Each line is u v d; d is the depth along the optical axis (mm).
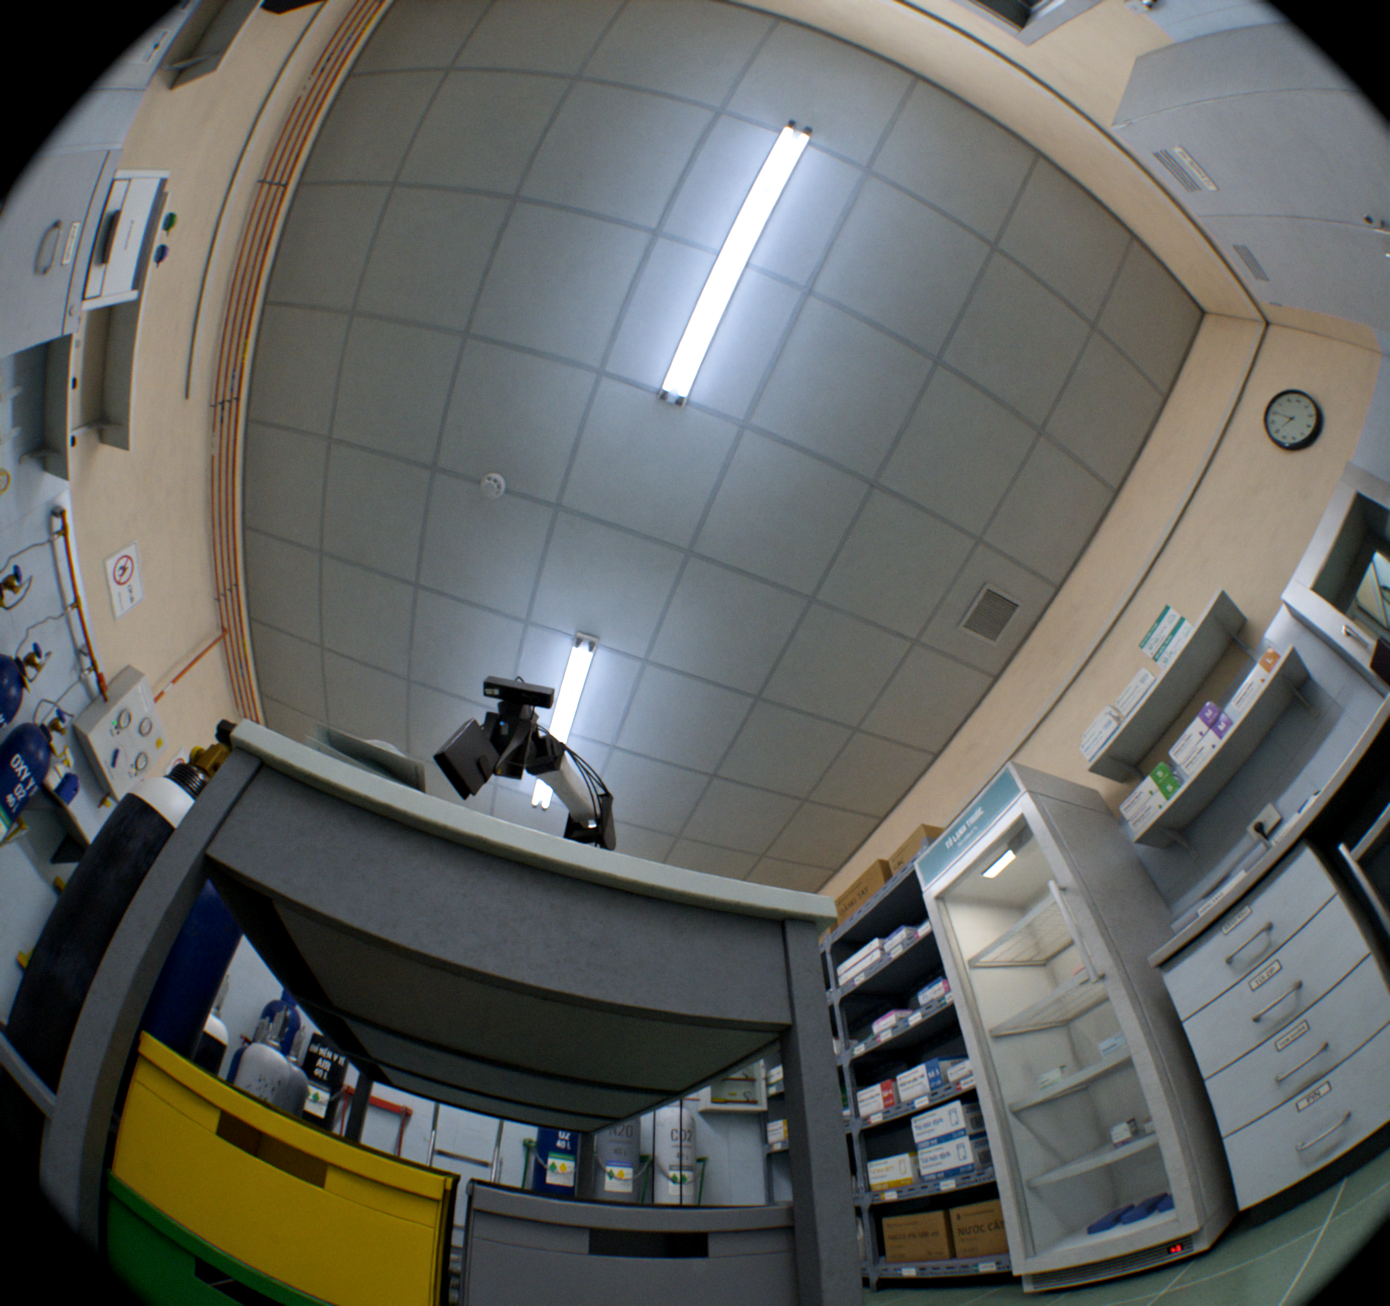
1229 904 763
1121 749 1610
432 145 1157
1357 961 378
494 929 407
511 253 1505
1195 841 1310
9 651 558
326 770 424
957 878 1694
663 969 444
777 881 3630
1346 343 704
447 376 1759
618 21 901
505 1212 239
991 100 1012
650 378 1839
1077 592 2250
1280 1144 298
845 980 2319
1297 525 1092
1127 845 1525
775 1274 251
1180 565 1660
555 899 459
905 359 1800
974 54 776
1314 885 570
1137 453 1949
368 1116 1574
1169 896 1330
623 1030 462
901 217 1462
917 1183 1292
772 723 2797
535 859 473
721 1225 285
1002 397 1865
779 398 1899
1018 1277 712
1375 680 691
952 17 619
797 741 2874
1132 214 1202
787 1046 430
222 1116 251
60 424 524
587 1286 205
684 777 3002
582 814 1095
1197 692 1479
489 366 1758
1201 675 1434
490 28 824
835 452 2023
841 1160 321
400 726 2757
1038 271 1530
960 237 1488
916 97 1123
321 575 2198
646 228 1496
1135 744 1602
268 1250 99
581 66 1034
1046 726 2238
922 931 1959
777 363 1820
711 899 514
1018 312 1648
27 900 546
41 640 736
